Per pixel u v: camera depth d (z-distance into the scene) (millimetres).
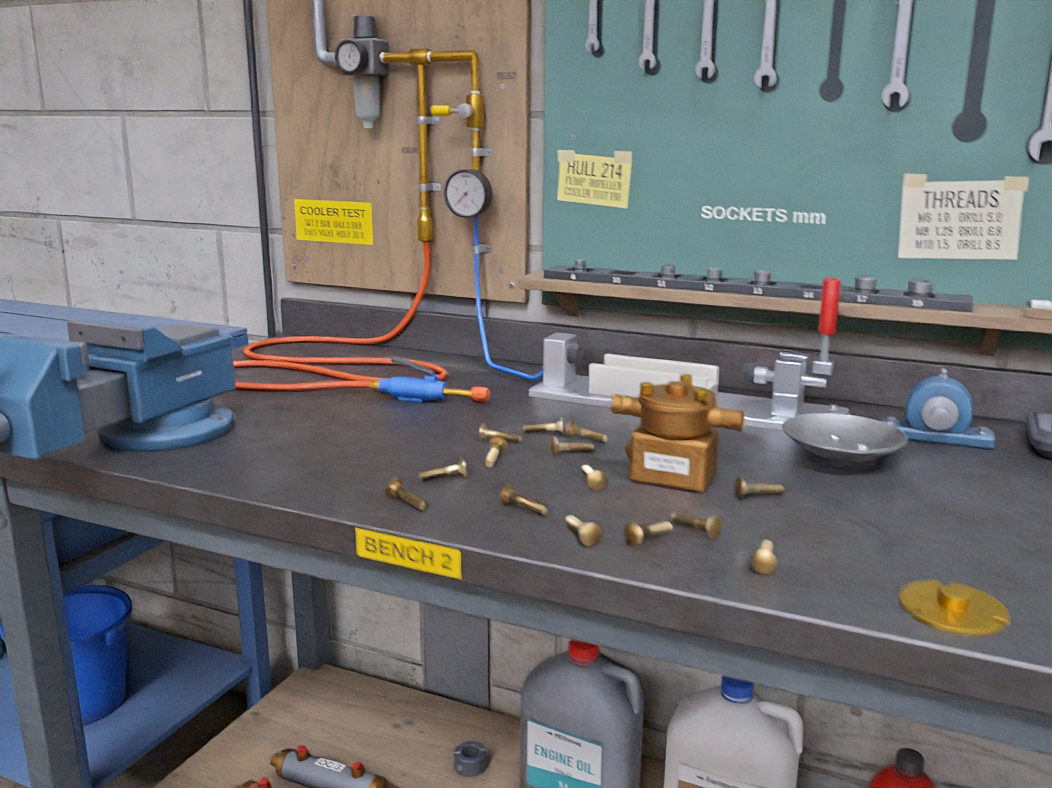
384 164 1624
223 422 1208
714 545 903
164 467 1095
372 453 1147
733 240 1408
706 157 1393
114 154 1902
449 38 1514
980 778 1486
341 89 1621
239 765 1632
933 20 1226
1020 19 1186
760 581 832
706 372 1351
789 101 1325
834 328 1231
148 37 1790
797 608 786
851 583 830
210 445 1170
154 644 2035
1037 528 947
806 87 1311
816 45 1292
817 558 877
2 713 1794
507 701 1846
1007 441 1209
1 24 1939
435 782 1594
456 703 1812
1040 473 1098
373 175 1639
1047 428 1243
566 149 1480
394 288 1681
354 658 1988
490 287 1600
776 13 1302
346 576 1002
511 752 1672
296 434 1214
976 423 1282
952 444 1192
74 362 1012
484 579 896
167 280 1931
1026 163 1224
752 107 1348
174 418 1170
